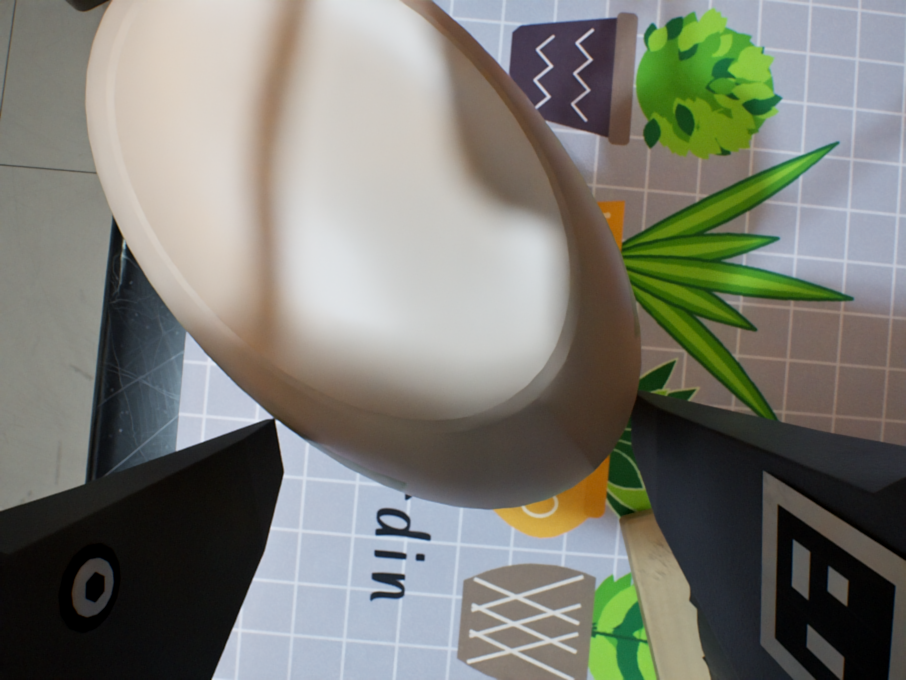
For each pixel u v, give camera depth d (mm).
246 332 71
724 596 79
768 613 69
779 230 251
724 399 250
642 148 251
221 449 89
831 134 251
